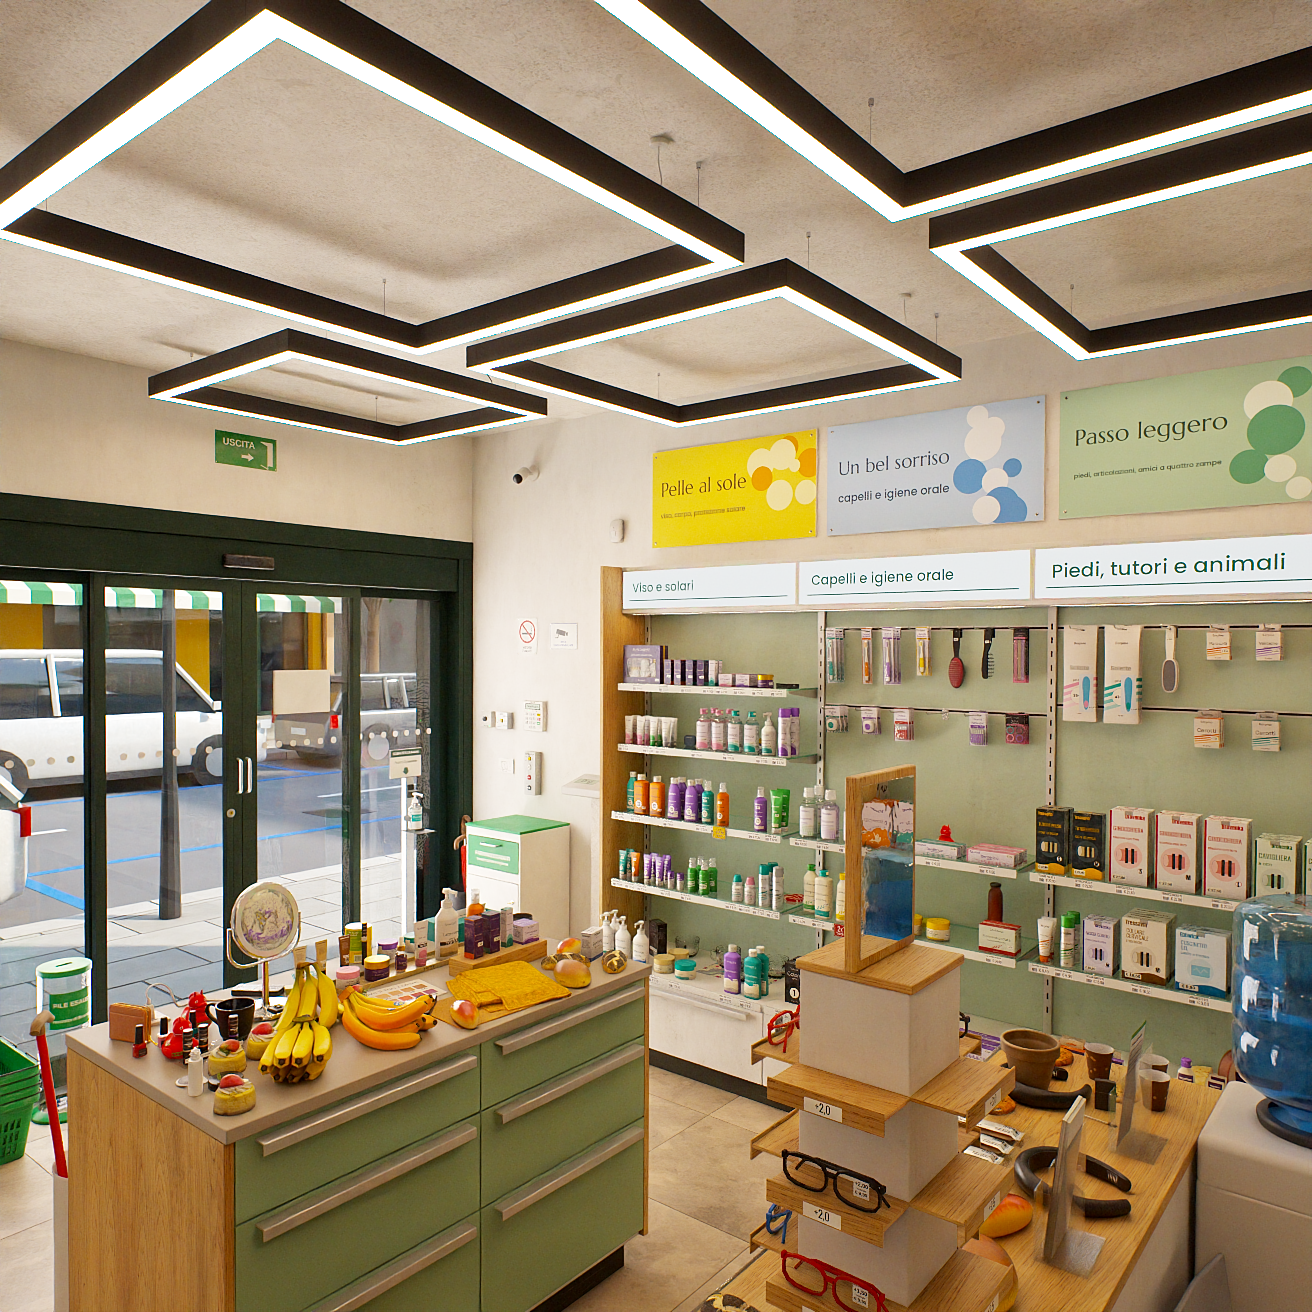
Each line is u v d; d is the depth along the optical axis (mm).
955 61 1995
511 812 5497
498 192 2583
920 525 3975
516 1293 2548
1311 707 3160
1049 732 3652
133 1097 2179
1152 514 3457
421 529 5398
